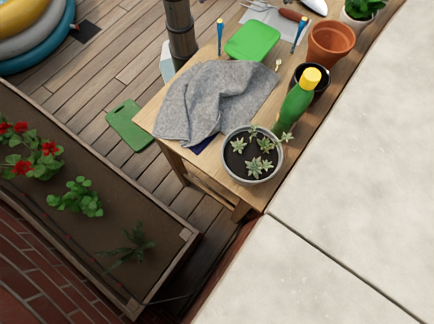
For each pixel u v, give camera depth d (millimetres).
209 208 1503
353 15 747
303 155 487
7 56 1741
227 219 1479
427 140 491
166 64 1623
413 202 447
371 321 382
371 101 525
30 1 1704
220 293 397
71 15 2001
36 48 1833
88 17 2093
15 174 1011
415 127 502
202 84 755
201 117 722
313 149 485
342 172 468
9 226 946
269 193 666
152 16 2088
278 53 839
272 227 433
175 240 1016
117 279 962
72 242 1015
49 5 1828
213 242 1433
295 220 437
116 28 2043
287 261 413
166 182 1563
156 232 1030
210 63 783
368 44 853
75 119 1732
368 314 385
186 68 818
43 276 807
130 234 955
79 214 1056
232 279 404
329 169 470
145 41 1986
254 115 753
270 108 762
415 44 578
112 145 1658
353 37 709
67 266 964
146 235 1022
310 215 440
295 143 719
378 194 452
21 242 899
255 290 398
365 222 435
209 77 772
